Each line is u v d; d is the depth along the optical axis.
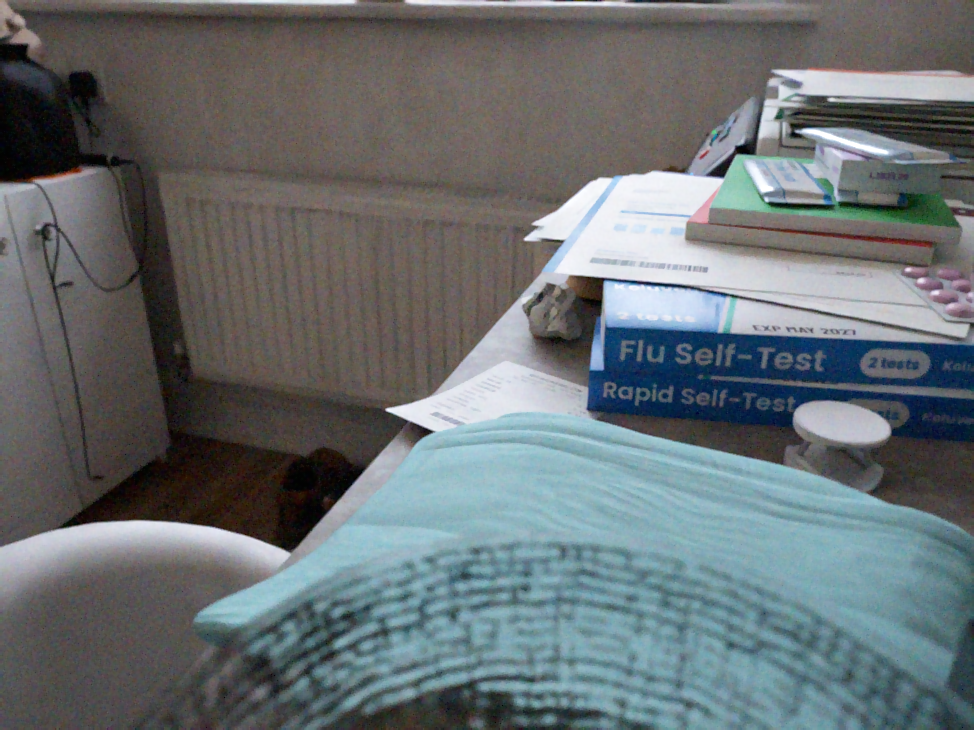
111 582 0.479
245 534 1.548
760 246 0.513
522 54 1.325
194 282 1.639
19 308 1.353
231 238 1.558
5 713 0.428
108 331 1.553
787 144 0.735
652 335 0.391
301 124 1.503
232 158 1.581
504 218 1.363
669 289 0.444
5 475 1.372
